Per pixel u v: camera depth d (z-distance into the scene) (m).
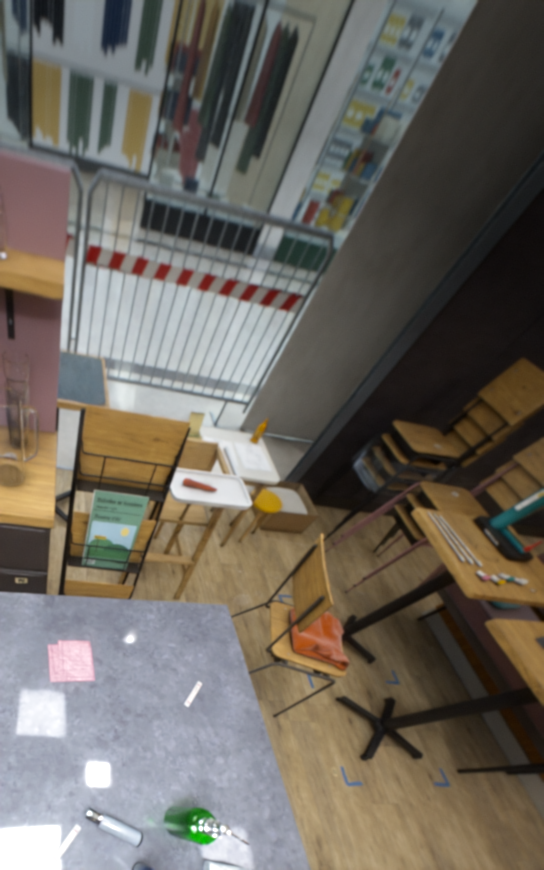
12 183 0.554
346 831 1.478
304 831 1.450
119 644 0.833
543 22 1.427
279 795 0.717
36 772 0.663
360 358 2.516
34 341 0.746
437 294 1.606
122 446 0.890
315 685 1.822
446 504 1.729
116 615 0.873
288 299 2.235
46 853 0.602
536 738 1.432
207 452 1.427
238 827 0.674
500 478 1.753
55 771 0.670
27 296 0.679
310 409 2.847
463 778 1.694
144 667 0.813
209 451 1.423
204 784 0.703
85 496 2.259
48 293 0.591
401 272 2.105
